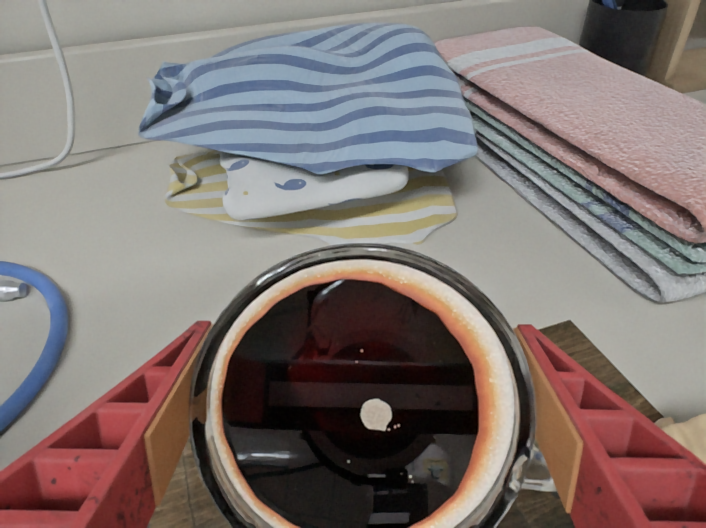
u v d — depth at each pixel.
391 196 0.471
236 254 0.433
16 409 0.313
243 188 0.394
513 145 0.490
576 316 0.377
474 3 0.622
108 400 0.119
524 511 0.269
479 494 0.140
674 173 0.356
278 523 0.142
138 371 0.129
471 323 0.138
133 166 0.543
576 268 0.416
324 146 0.414
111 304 0.390
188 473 0.287
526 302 0.388
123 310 0.386
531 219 0.466
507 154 0.502
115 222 0.469
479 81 0.499
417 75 0.451
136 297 0.396
